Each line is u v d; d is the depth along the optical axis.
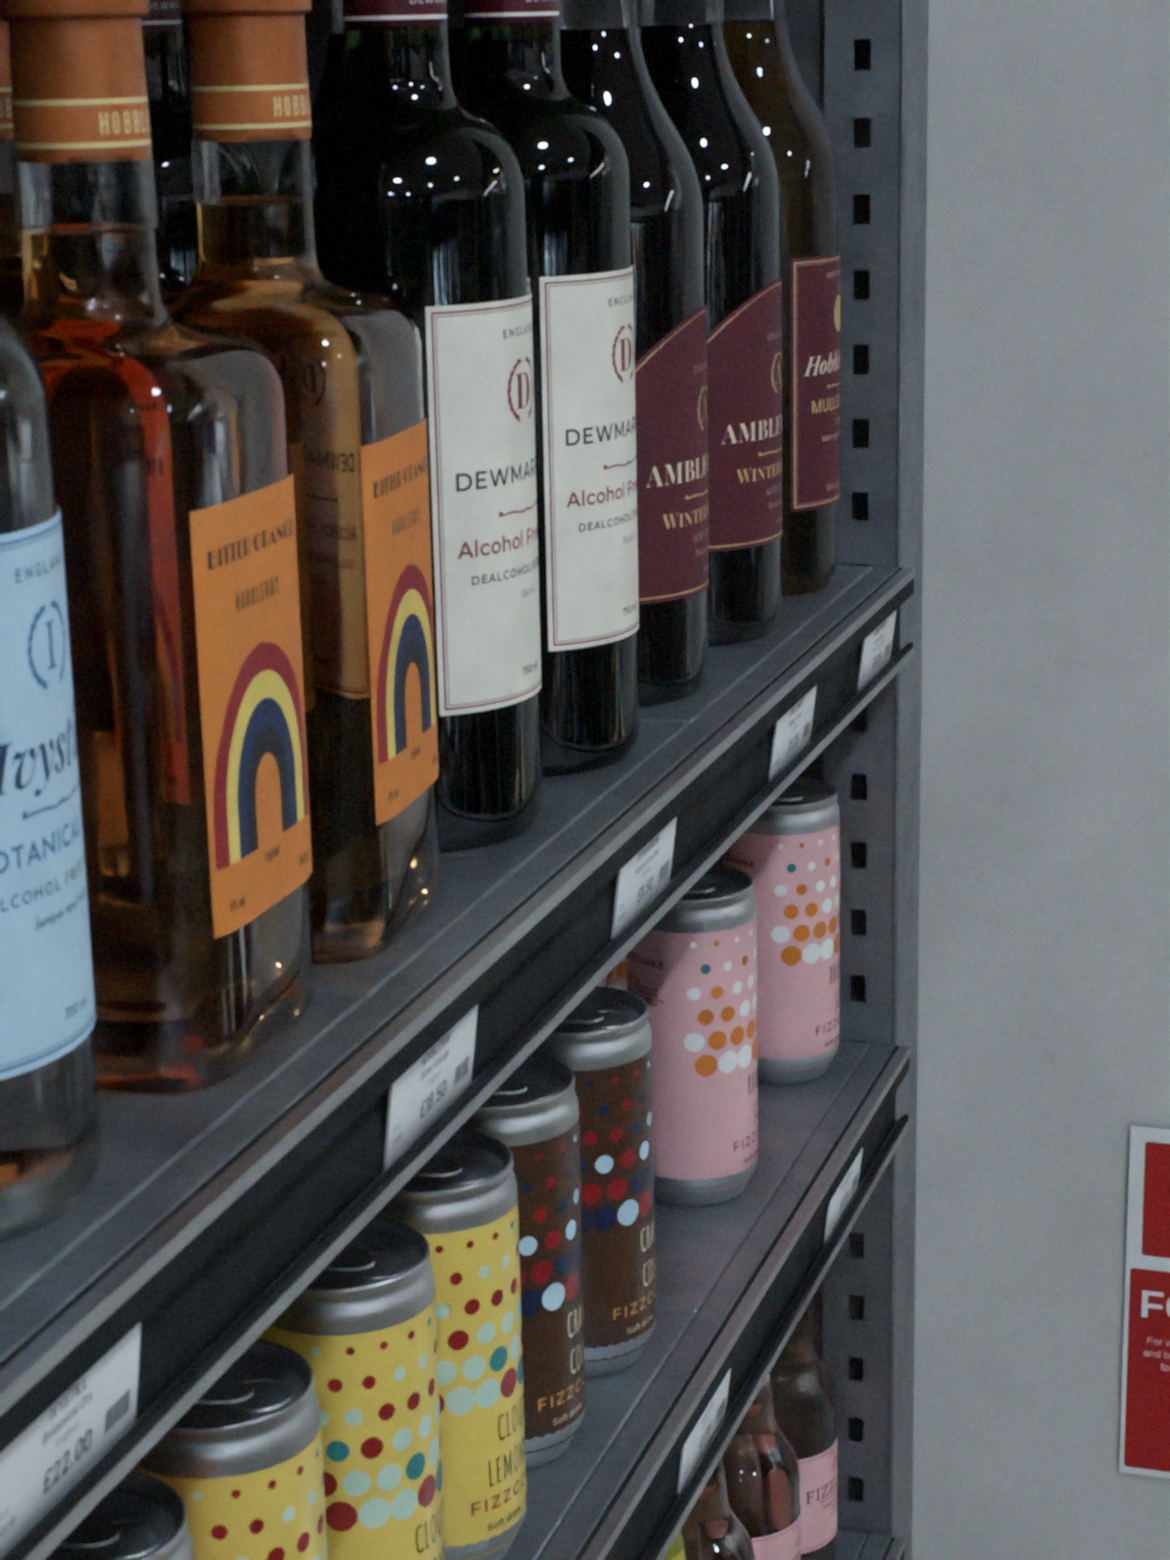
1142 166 1.355
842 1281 1.389
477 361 0.829
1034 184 1.373
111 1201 0.616
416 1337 0.808
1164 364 1.375
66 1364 0.555
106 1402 0.582
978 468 1.417
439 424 0.828
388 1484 0.811
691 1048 1.146
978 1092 1.503
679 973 1.138
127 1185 0.624
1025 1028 1.486
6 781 0.572
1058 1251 1.512
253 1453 0.721
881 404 1.271
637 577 0.961
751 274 1.100
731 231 1.091
